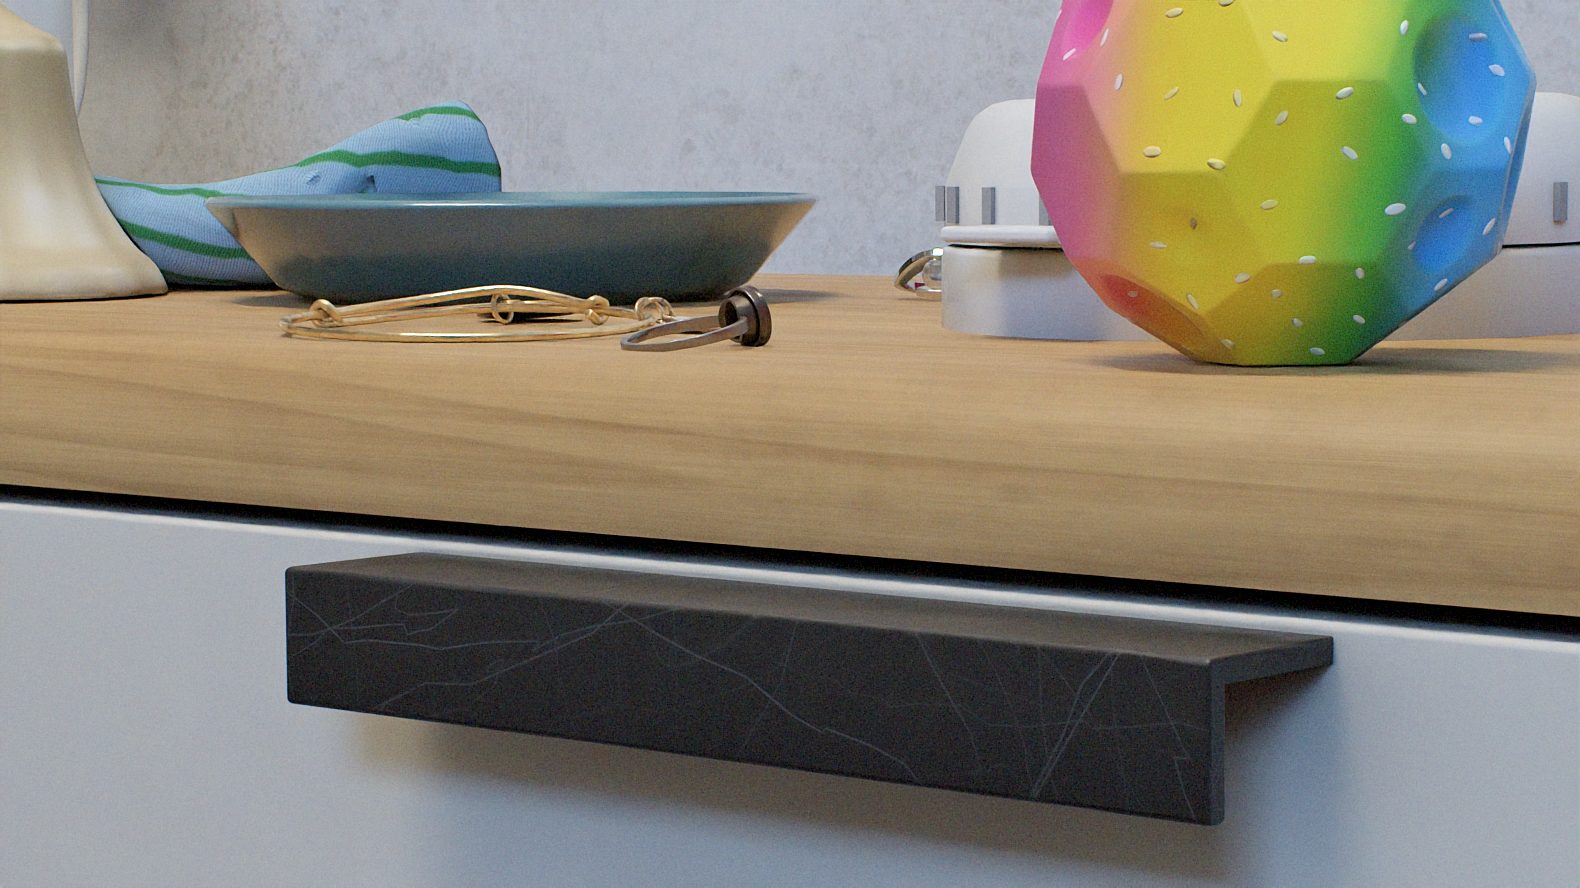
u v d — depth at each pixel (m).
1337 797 0.471
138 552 0.617
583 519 0.552
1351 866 0.470
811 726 0.491
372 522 0.599
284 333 0.648
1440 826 0.462
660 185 1.017
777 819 0.531
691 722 0.505
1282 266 0.511
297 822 0.596
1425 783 0.463
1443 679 0.460
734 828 0.537
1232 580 0.479
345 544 0.585
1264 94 0.504
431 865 0.577
